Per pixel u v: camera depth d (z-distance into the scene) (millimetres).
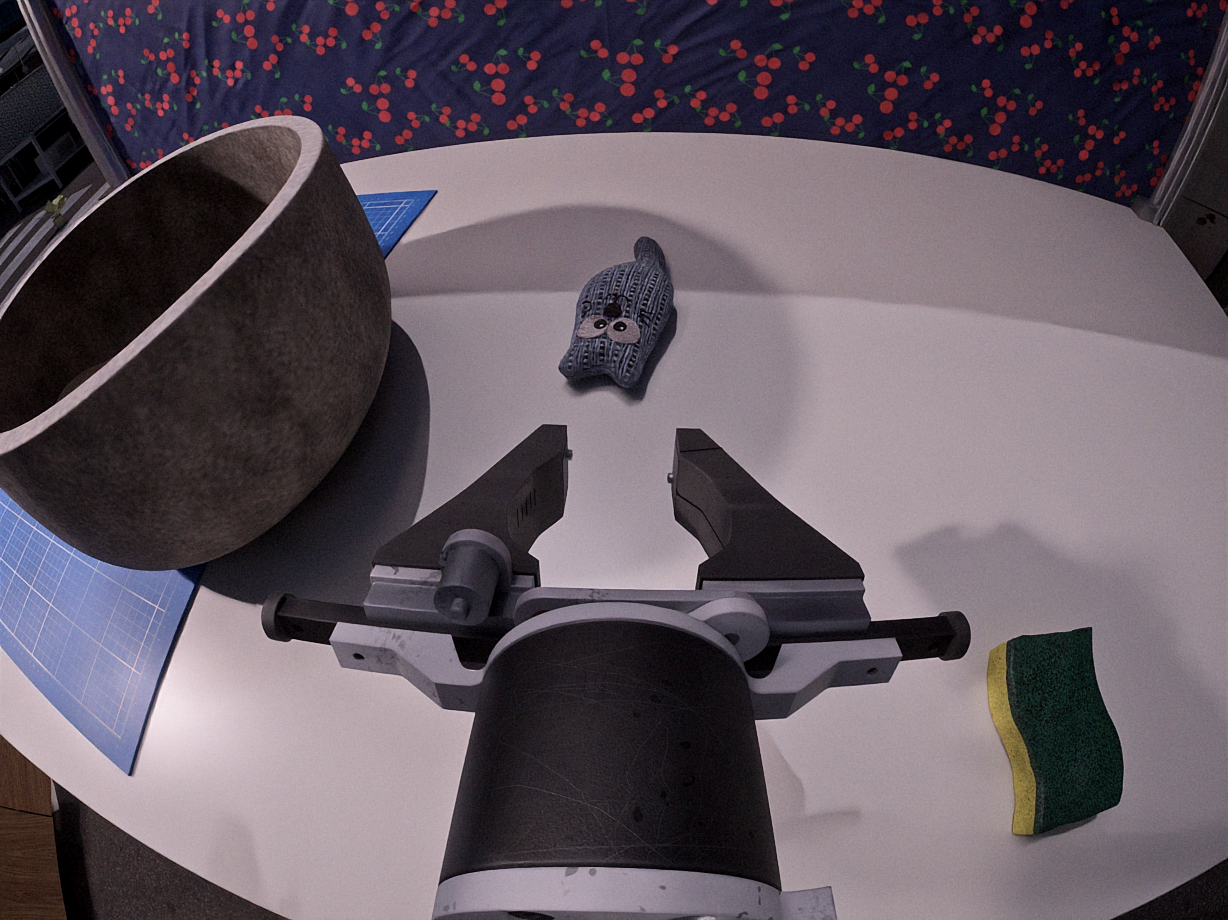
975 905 183
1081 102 421
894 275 424
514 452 177
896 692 253
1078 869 177
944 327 389
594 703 80
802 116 540
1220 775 174
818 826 222
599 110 564
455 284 449
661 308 378
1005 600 271
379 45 487
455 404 377
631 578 302
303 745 256
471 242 481
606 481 336
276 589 309
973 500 308
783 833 222
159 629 291
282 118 299
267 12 428
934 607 276
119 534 216
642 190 508
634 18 464
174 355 189
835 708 253
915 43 433
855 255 439
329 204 257
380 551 132
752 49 480
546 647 93
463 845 66
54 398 292
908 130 527
